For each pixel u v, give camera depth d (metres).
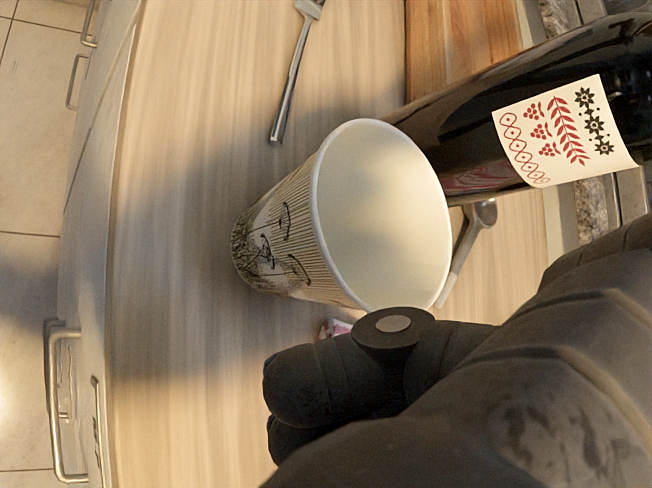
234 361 0.255
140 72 0.237
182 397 0.233
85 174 0.433
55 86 1.008
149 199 0.235
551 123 0.181
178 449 0.226
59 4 1.015
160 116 0.243
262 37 0.294
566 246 0.512
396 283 0.230
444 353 0.087
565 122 0.176
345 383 0.091
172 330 0.235
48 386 0.335
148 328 0.227
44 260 0.964
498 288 0.437
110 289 0.221
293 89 0.296
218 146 0.265
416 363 0.089
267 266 0.222
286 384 0.091
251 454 0.253
